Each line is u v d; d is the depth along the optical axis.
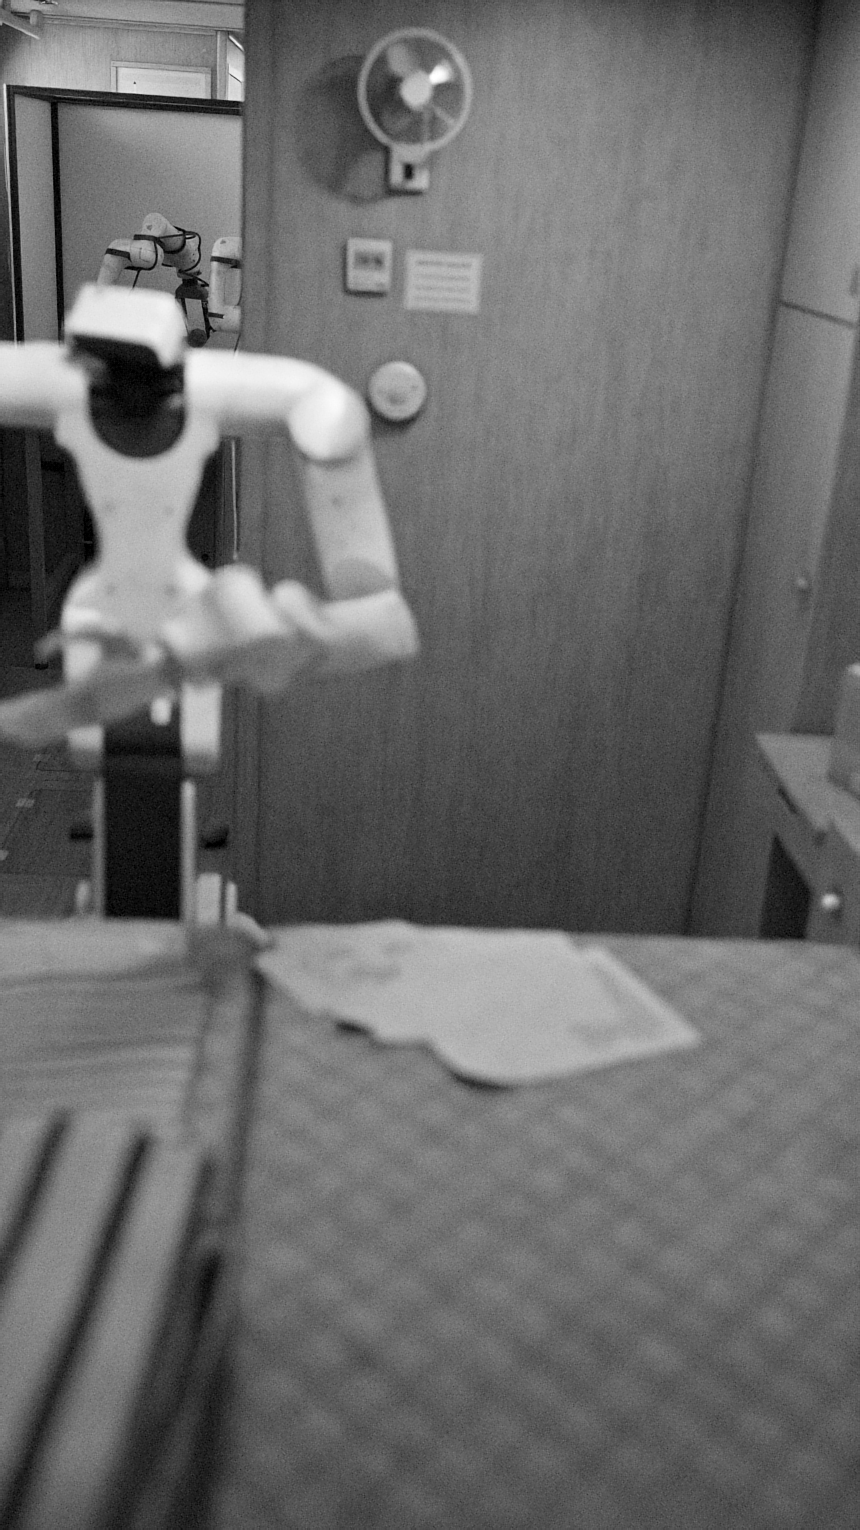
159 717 1.975
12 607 5.424
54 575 5.047
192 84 5.027
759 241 2.568
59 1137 1.037
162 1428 0.981
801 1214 1.330
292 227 2.523
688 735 2.912
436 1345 1.158
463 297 2.579
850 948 1.817
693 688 2.875
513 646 2.825
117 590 1.903
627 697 2.876
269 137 2.468
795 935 2.567
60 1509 0.771
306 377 1.820
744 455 2.708
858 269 2.182
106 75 5.008
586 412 2.665
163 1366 0.908
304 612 1.539
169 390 1.827
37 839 3.623
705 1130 1.442
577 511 2.732
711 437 2.693
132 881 2.025
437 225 2.533
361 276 2.542
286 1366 1.129
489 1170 1.366
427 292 2.573
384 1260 1.245
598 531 2.748
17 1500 0.763
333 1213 1.297
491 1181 1.349
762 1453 1.077
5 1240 0.946
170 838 2.022
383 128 2.369
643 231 2.553
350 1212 1.297
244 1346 1.146
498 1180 1.355
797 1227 1.316
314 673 1.632
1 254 5.205
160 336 1.723
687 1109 1.476
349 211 2.517
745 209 2.547
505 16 2.417
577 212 2.536
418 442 2.670
